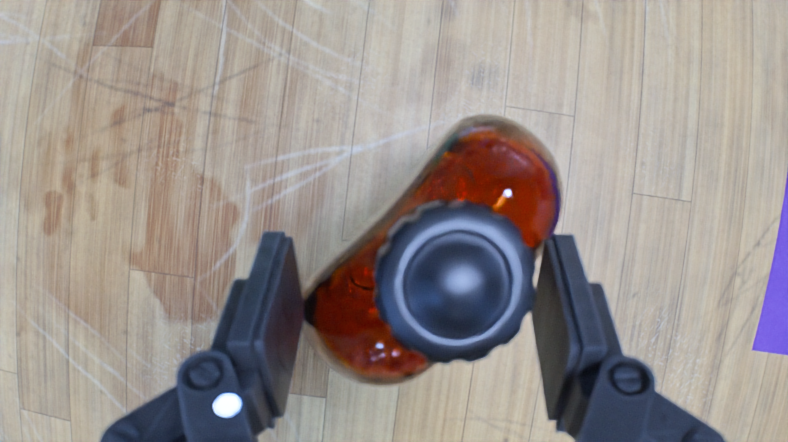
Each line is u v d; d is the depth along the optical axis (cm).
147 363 32.4
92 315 32.2
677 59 31.8
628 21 31.6
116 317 32.2
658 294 32.8
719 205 32.5
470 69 31.7
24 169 31.5
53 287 32.0
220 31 31.2
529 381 33.0
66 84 31.2
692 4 31.6
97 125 31.4
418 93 31.7
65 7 30.8
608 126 32.0
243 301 12.6
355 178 32.0
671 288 32.8
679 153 32.2
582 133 32.0
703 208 32.5
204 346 32.4
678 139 32.2
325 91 31.6
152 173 31.7
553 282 13.5
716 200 32.5
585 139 32.1
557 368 12.8
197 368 11.7
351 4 31.3
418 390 32.9
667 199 32.4
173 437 10.7
